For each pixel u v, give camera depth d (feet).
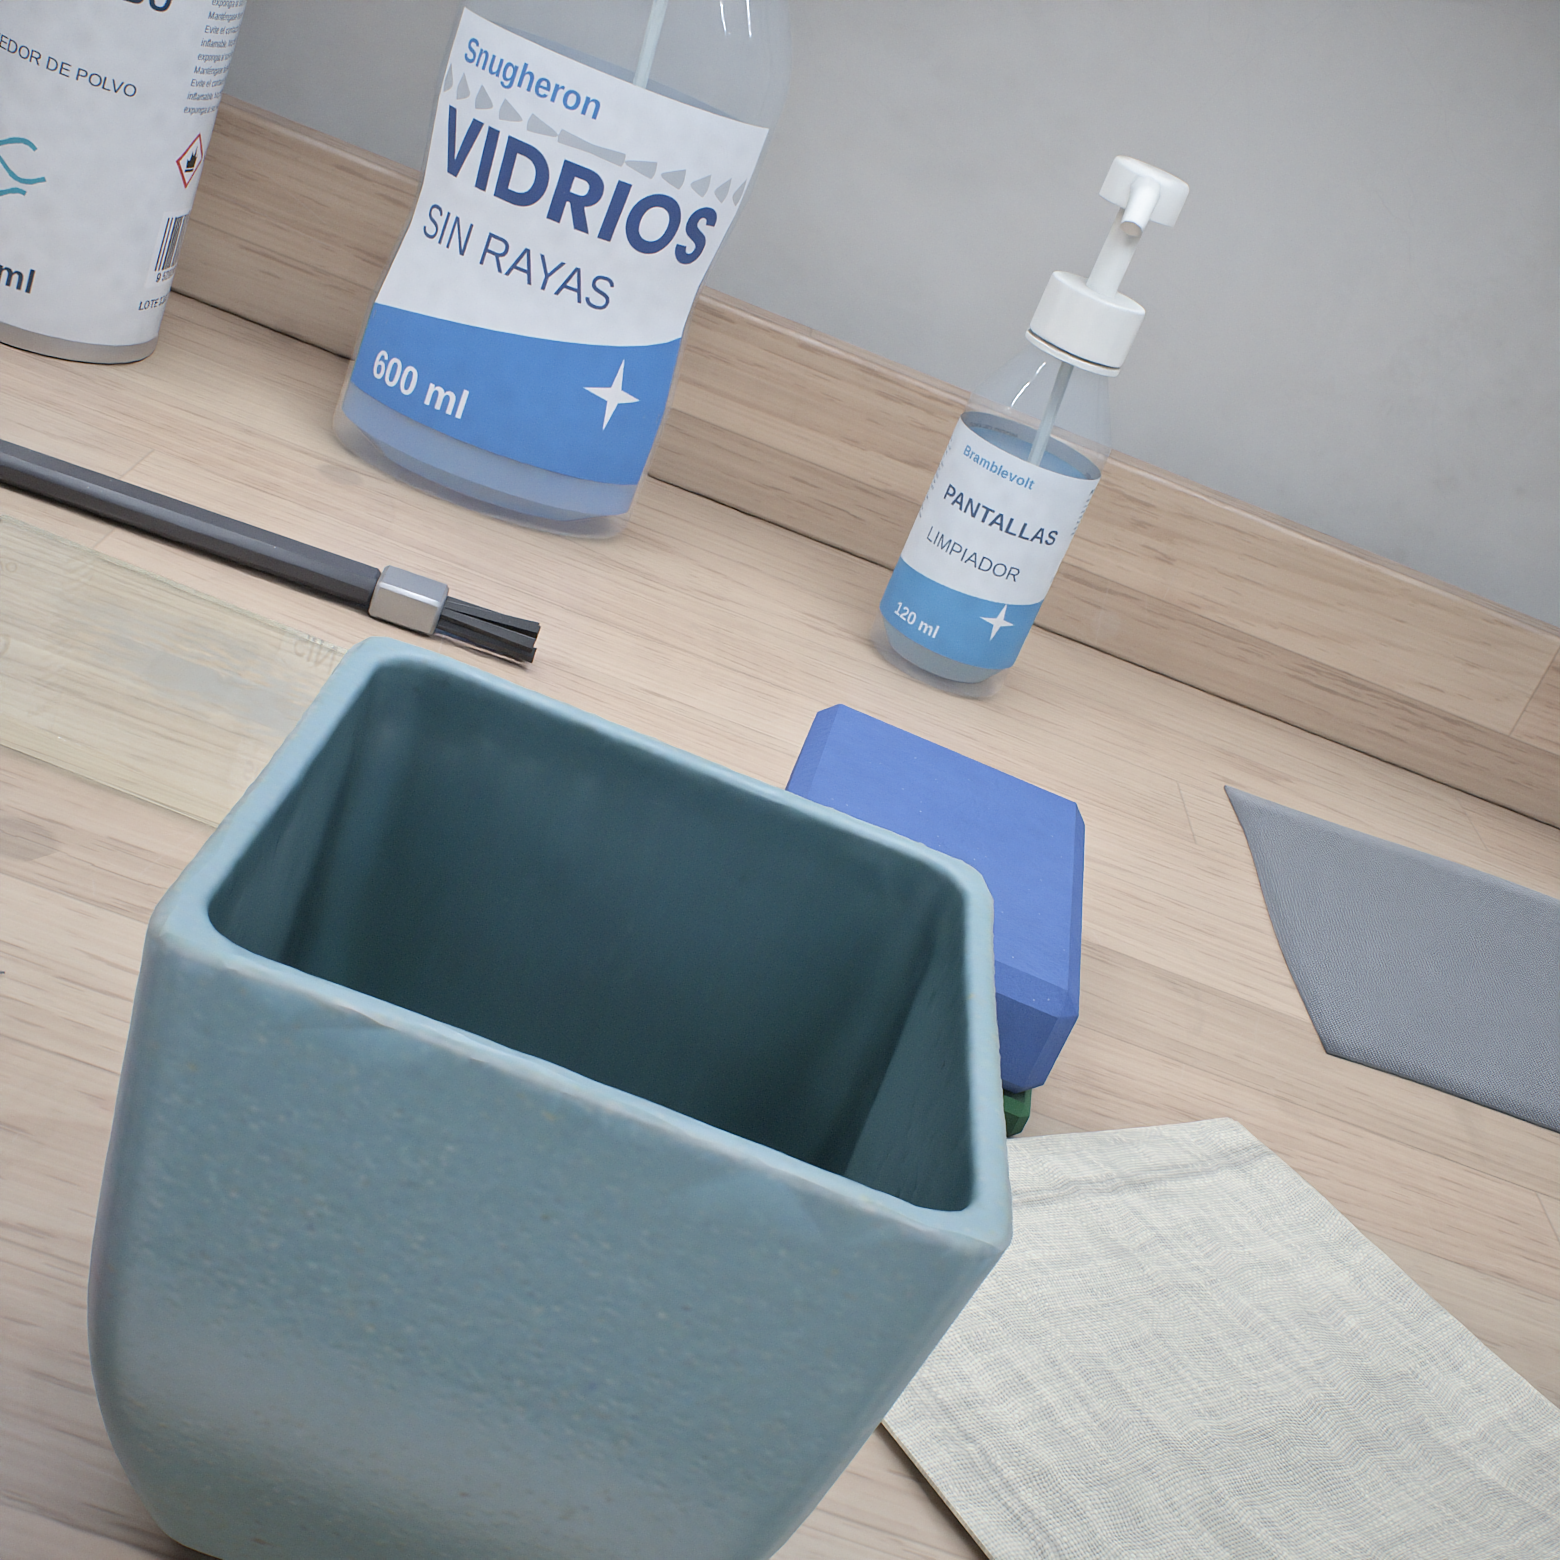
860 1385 0.698
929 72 2.172
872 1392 0.700
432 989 0.947
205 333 2.093
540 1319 0.700
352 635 1.610
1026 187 2.214
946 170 2.210
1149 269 2.243
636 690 1.722
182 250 2.148
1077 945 1.376
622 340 1.885
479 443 1.901
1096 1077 1.441
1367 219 2.215
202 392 1.945
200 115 1.856
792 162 2.212
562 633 1.768
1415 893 1.987
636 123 1.789
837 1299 0.683
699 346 2.168
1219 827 1.954
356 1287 0.700
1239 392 2.292
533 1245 0.685
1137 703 2.181
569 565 1.912
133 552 1.592
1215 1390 1.144
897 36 2.159
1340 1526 1.081
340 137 2.219
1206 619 2.265
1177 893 1.778
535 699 0.903
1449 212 2.209
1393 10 2.132
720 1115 0.962
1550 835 2.321
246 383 2.011
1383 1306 1.282
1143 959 1.637
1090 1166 1.301
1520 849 2.237
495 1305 0.699
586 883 0.927
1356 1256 1.316
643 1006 0.946
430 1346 0.709
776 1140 0.964
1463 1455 1.178
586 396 1.895
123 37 1.764
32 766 1.277
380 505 1.866
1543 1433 1.212
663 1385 0.707
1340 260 2.232
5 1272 0.914
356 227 2.132
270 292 2.161
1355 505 2.337
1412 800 2.244
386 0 2.163
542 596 1.823
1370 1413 1.181
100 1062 1.060
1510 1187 1.532
